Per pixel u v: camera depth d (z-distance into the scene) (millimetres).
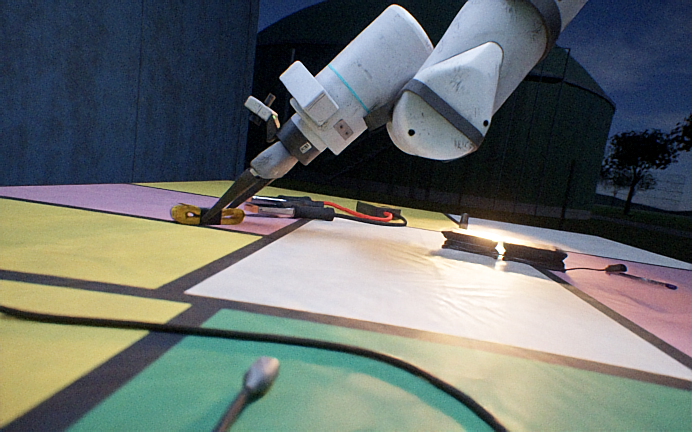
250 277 379
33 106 974
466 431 195
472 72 440
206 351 233
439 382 228
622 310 470
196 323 267
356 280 420
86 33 1097
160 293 310
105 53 1169
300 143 579
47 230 449
